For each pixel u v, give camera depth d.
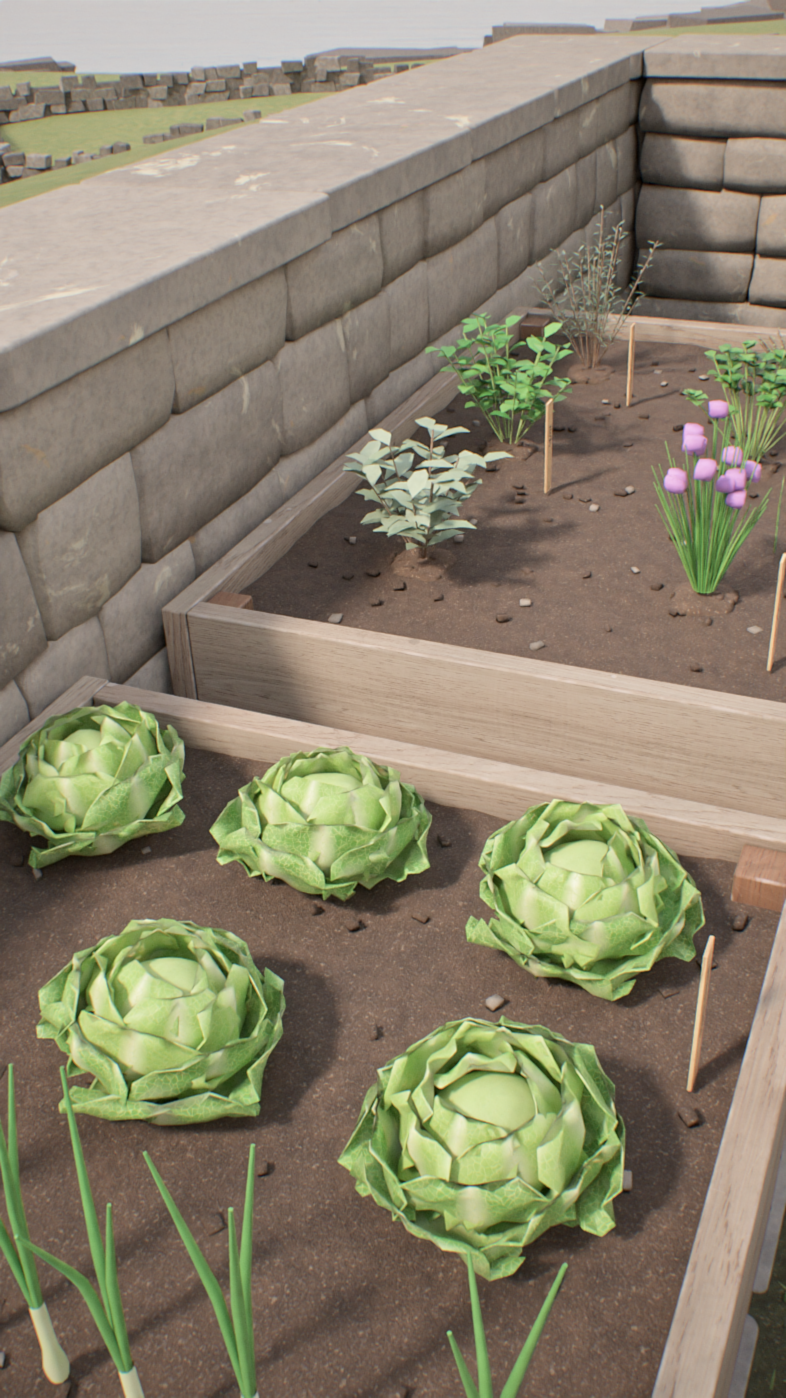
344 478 1.845
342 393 1.904
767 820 1.135
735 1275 0.766
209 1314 0.797
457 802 1.231
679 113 3.099
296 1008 1.019
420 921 1.098
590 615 1.535
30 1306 0.721
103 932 1.106
